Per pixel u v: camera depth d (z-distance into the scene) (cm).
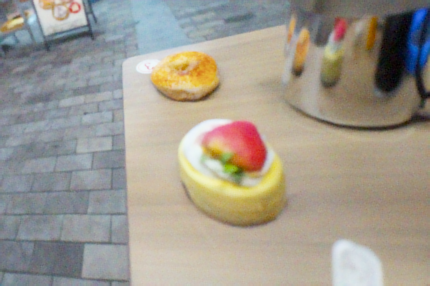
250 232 18.4
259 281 16.0
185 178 21.1
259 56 34.9
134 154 27.9
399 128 20.9
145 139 29.2
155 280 17.9
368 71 19.3
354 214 17.2
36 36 341.0
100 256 85.7
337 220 17.3
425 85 19.4
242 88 30.8
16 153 146.7
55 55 257.9
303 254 16.4
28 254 94.7
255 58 34.8
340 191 18.6
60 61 240.6
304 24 21.6
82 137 139.2
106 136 133.8
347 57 19.7
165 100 33.7
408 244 15.2
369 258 12.1
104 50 227.1
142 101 35.2
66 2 253.4
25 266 91.4
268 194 17.4
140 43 214.1
